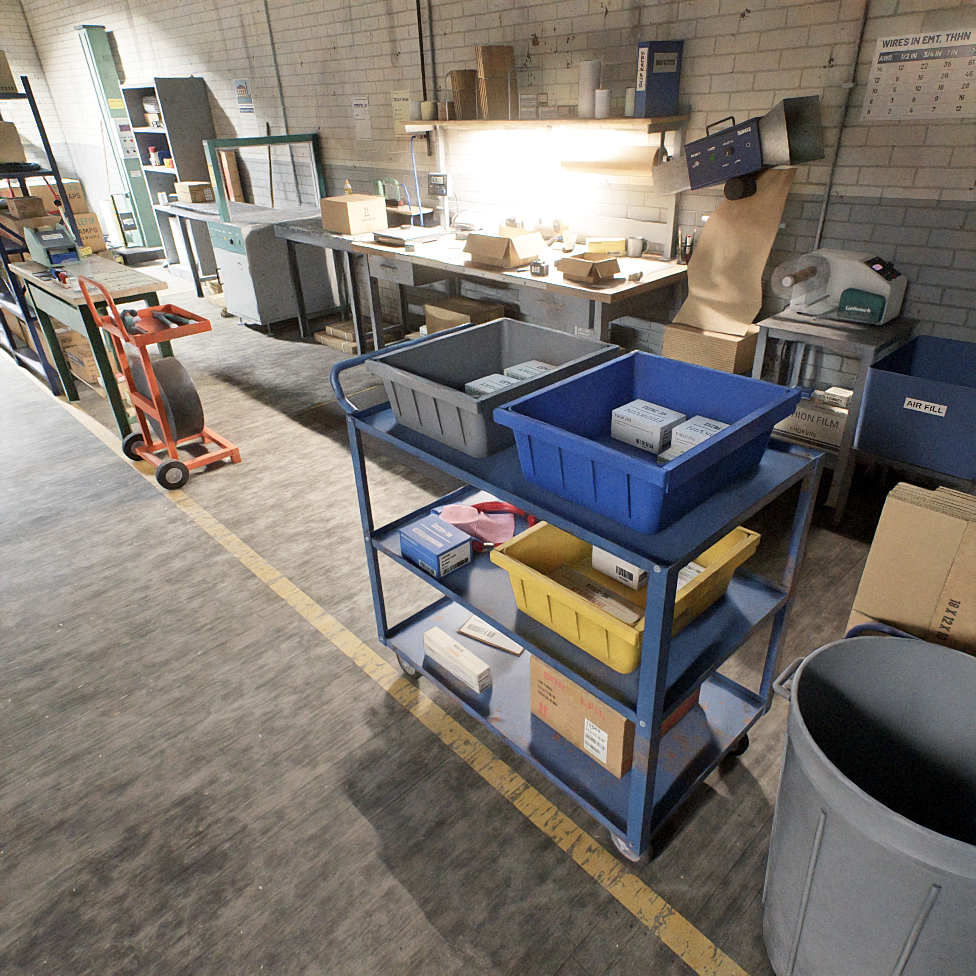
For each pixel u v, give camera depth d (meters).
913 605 1.570
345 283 5.715
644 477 1.208
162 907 1.673
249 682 2.292
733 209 3.158
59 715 2.209
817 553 2.794
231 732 2.115
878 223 2.990
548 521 1.371
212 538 3.064
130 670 2.368
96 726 2.162
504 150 4.329
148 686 2.299
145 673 2.352
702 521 1.349
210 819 1.865
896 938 1.173
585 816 1.824
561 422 1.574
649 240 3.750
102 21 7.881
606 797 1.679
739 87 3.203
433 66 4.497
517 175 4.323
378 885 1.690
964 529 1.455
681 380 1.645
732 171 2.934
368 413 1.863
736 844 1.747
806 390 3.197
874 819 1.093
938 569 1.512
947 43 2.635
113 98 7.985
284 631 2.505
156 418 3.405
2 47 9.482
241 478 3.547
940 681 1.379
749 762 1.952
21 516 3.299
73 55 8.851
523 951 1.552
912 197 2.872
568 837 1.775
